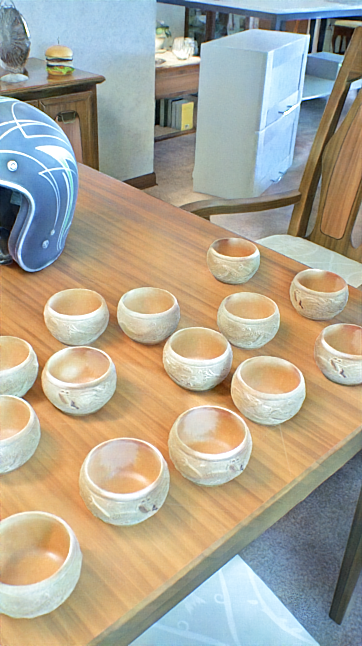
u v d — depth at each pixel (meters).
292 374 0.745
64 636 0.497
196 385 0.746
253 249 1.020
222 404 0.752
